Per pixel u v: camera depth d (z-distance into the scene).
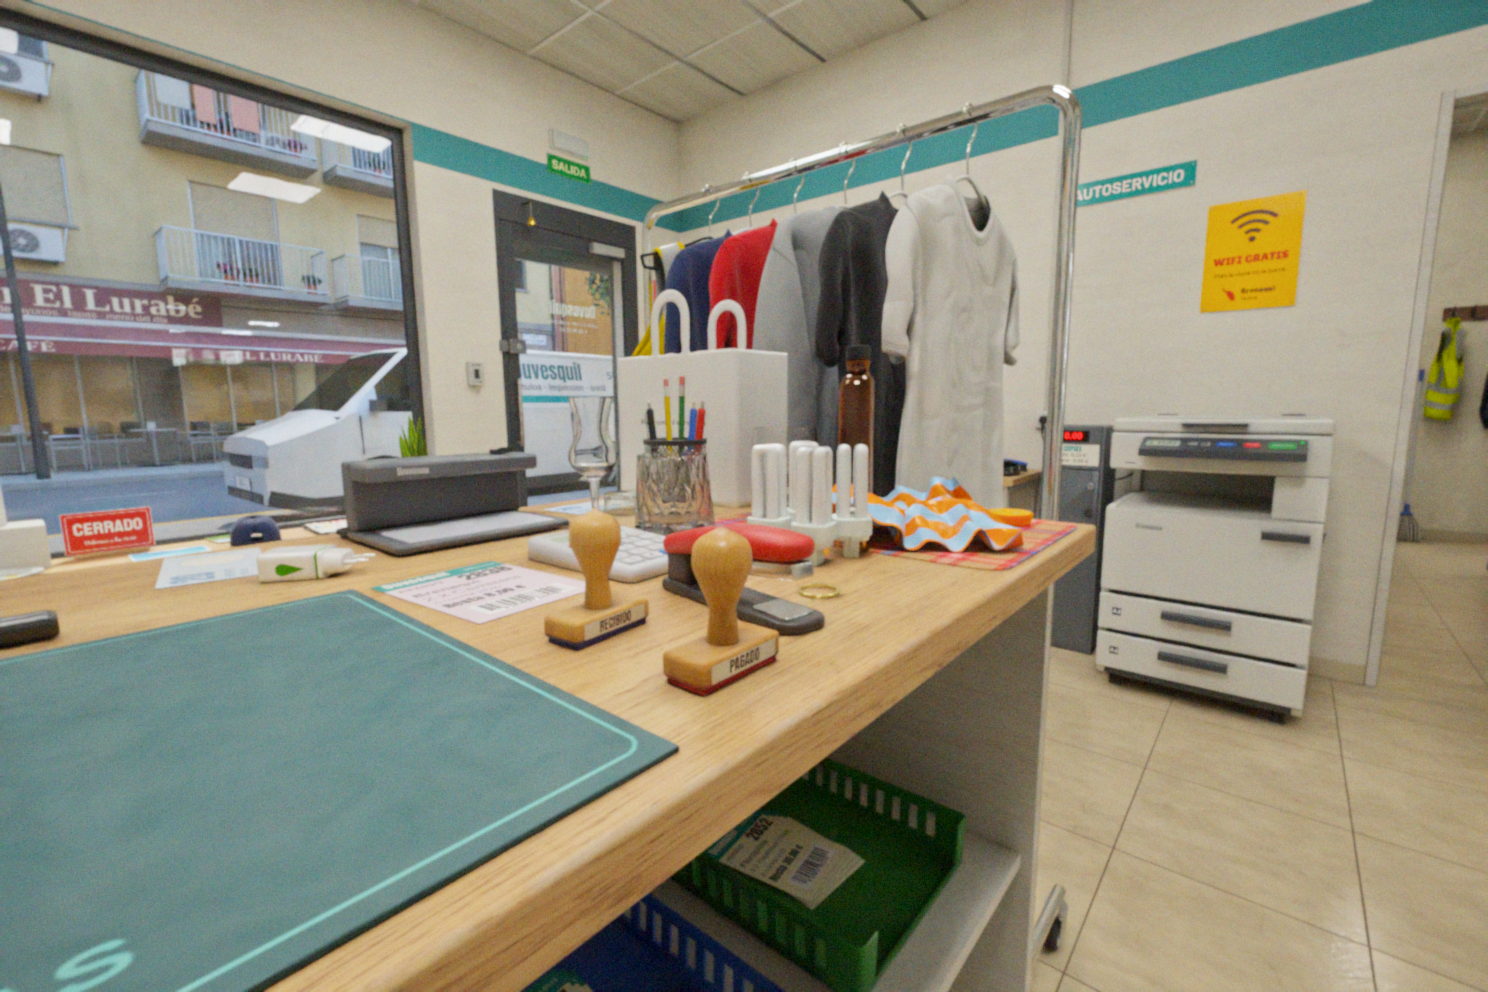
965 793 0.841
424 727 0.274
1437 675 2.514
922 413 0.976
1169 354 2.717
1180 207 2.637
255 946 0.163
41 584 0.519
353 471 0.641
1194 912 1.359
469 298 3.380
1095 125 2.798
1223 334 2.592
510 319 3.565
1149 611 2.292
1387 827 1.623
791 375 1.049
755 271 1.158
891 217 1.056
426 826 0.209
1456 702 2.289
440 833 0.206
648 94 3.964
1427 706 2.261
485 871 0.193
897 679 0.362
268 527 2.519
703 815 0.242
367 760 0.249
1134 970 1.222
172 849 0.199
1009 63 2.993
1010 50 2.984
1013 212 3.054
